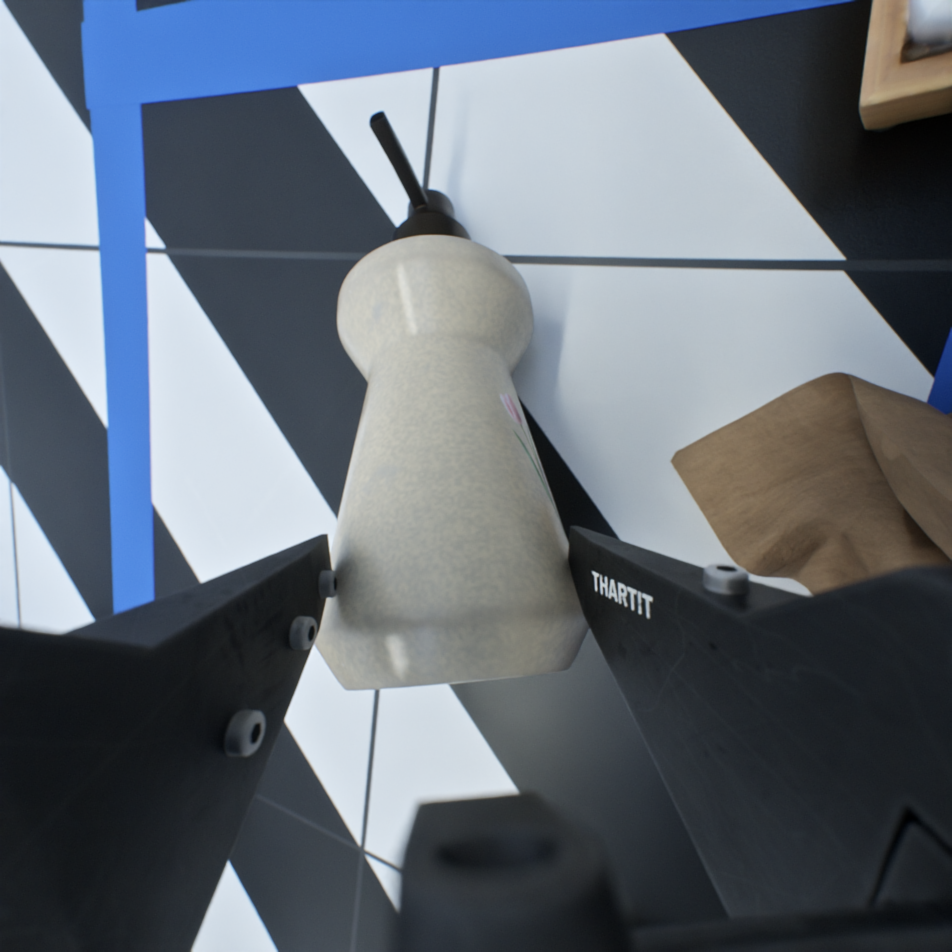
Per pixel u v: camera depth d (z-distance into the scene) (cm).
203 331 24.4
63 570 31.7
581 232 17.2
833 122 14.4
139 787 5.0
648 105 16.0
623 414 17.6
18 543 33.1
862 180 14.3
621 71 16.1
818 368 15.3
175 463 26.5
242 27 21.0
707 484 16.3
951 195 13.7
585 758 20.1
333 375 21.9
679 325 16.5
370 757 24.4
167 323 25.2
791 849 5.4
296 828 27.1
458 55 17.9
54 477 30.6
